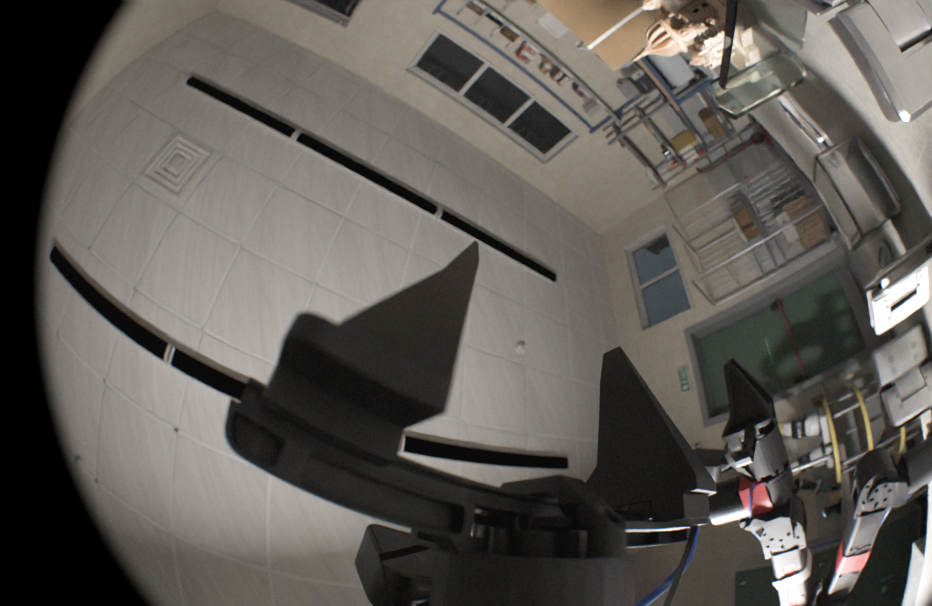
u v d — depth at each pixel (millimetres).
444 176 3297
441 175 3270
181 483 672
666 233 4540
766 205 3308
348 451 54
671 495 104
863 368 1584
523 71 3148
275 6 1830
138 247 851
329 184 2230
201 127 1360
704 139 3850
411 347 54
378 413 56
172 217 1110
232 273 1423
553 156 4209
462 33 2746
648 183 4529
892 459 190
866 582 643
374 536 104
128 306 733
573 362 3444
